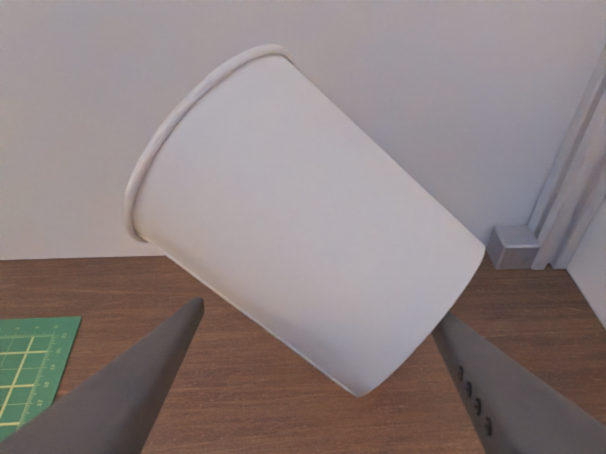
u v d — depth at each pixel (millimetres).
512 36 315
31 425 92
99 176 358
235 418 309
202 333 356
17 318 361
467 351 123
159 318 365
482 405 105
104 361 336
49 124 329
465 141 363
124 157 350
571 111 354
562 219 380
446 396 326
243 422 307
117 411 98
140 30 295
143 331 356
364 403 320
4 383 319
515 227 415
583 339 365
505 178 388
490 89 337
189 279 395
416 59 320
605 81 328
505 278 408
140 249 407
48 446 86
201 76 316
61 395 317
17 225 381
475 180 387
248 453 293
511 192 398
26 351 337
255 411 313
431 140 360
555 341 363
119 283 389
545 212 399
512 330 369
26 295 377
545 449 86
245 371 334
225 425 306
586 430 90
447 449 300
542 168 384
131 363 116
